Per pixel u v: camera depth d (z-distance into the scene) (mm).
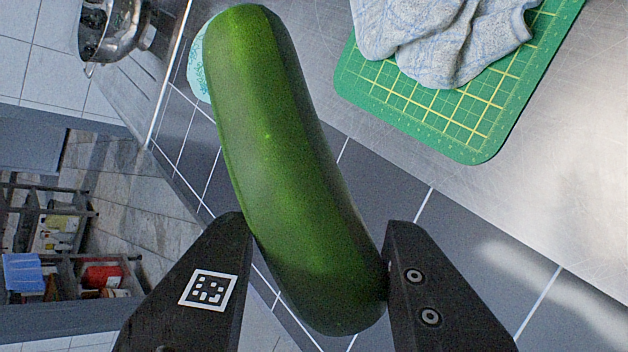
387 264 183
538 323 306
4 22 1374
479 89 357
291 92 163
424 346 136
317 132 168
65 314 2102
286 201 159
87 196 4166
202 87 616
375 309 175
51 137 4849
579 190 297
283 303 509
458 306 150
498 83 345
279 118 159
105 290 2692
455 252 358
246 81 160
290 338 495
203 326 135
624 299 272
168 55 846
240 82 160
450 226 364
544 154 316
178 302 142
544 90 322
